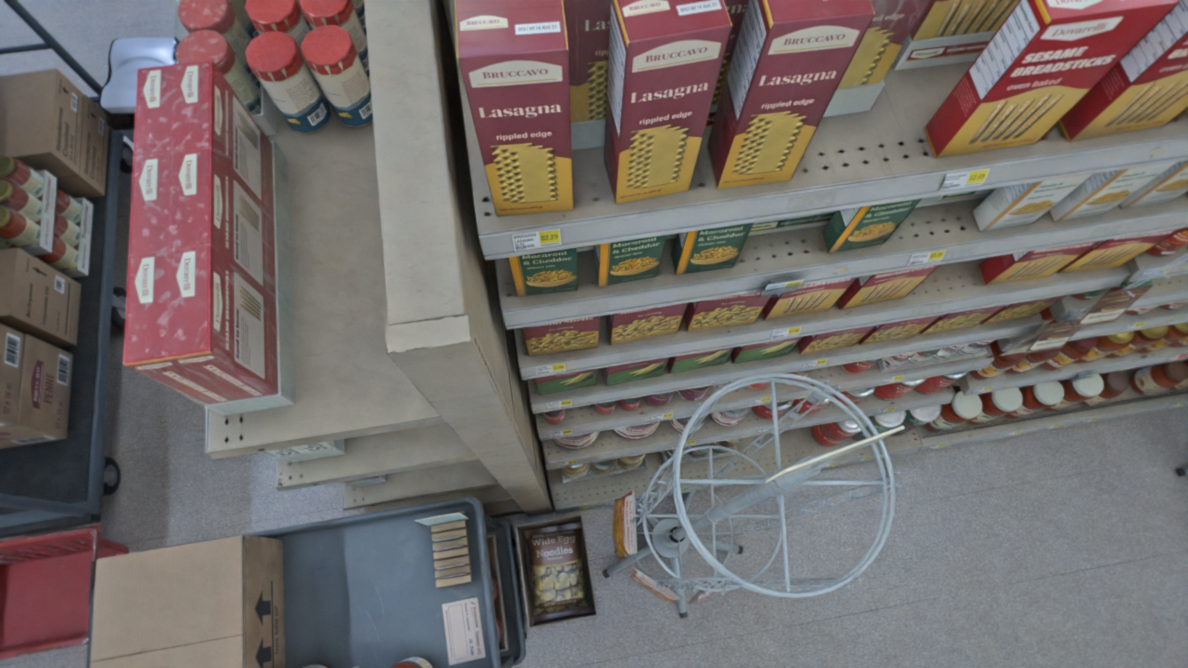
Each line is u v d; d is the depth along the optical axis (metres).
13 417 1.998
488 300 1.062
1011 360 1.910
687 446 2.092
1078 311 1.641
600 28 0.686
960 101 0.805
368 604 1.537
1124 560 2.413
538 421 1.825
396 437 1.318
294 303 1.050
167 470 2.429
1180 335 1.961
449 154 0.811
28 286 2.122
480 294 0.939
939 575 2.381
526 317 1.080
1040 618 2.345
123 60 2.416
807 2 0.605
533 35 0.586
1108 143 0.887
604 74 0.750
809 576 2.370
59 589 2.294
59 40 3.000
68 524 2.117
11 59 2.962
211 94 0.891
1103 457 2.528
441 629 1.525
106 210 2.463
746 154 0.785
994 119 0.808
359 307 1.050
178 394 2.517
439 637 1.520
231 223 0.891
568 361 1.339
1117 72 0.797
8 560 2.267
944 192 0.898
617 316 1.210
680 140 0.742
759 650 2.291
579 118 0.814
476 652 1.511
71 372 2.265
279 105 1.081
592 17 0.671
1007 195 1.043
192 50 1.008
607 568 2.344
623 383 1.627
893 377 1.900
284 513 2.393
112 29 3.025
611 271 1.028
